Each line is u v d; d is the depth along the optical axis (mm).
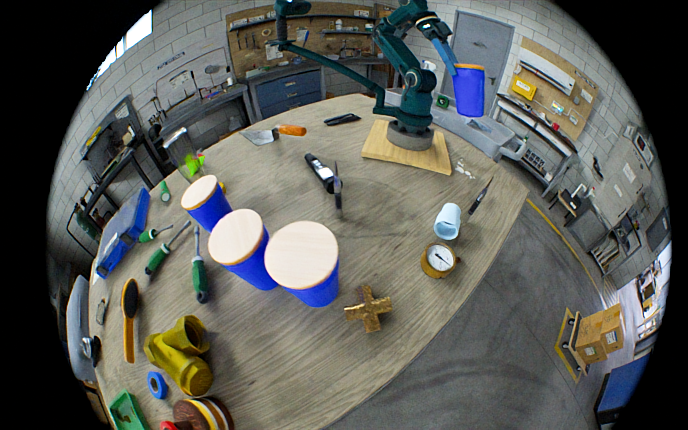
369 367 254
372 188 446
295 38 1356
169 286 294
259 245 219
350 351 267
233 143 591
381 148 511
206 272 321
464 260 352
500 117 1951
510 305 1065
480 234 387
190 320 237
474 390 792
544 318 982
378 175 472
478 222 405
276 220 391
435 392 813
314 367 251
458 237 381
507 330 973
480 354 910
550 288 1111
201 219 277
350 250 358
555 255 1289
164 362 157
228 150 564
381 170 484
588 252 1325
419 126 458
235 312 286
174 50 518
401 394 819
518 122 1758
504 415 651
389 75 2491
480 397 760
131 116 643
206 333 253
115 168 600
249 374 233
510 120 1847
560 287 1107
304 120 661
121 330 199
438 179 477
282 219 393
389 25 295
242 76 1404
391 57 366
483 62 1515
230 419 177
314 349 266
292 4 177
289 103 1622
